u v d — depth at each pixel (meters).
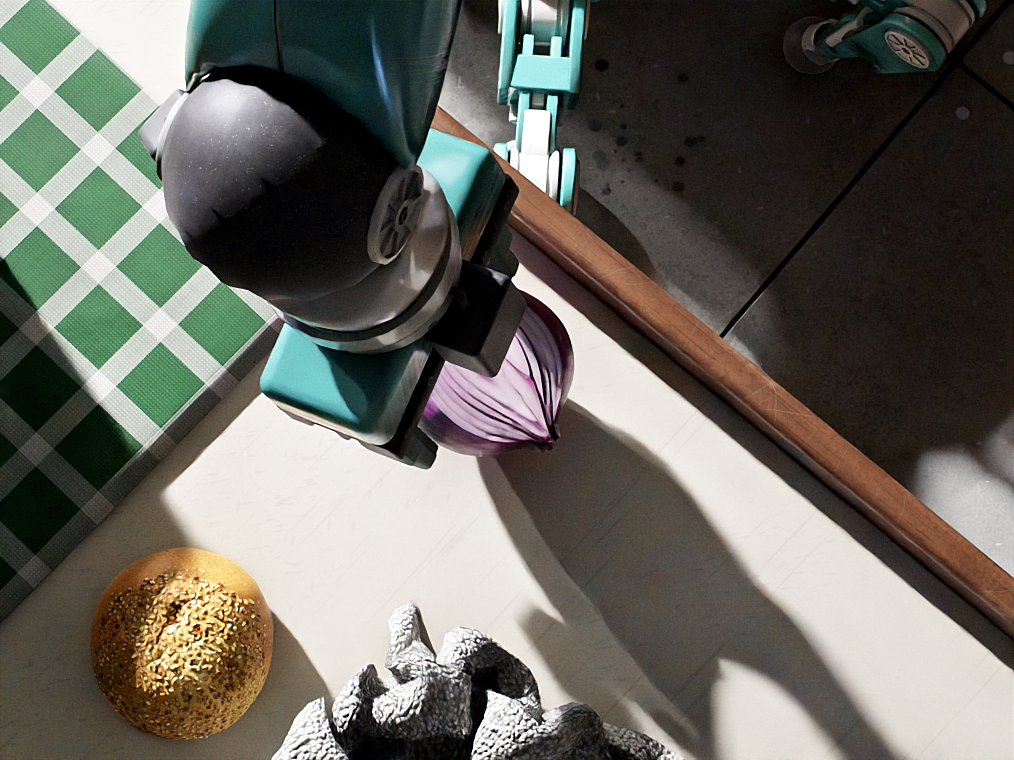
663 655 0.961
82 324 0.974
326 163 0.691
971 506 1.886
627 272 0.964
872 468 0.953
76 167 0.986
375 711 0.920
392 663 0.931
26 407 0.967
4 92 0.990
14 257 0.978
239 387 0.974
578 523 0.969
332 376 0.817
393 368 0.815
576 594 0.964
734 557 0.969
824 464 0.954
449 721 0.924
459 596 0.962
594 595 0.964
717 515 0.972
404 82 0.687
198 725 0.926
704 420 0.978
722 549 0.969
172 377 0.970
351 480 0.969
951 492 1.888
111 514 0.963
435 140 0.832
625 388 0.980
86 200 0.983
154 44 0.999
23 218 0.981
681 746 0.954
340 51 0.677
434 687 0.923
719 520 0.971
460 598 0.962
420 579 0.963
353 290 0.754
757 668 0.961
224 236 0.700
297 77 0.692
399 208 0.712
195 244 0.712
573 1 1.682
